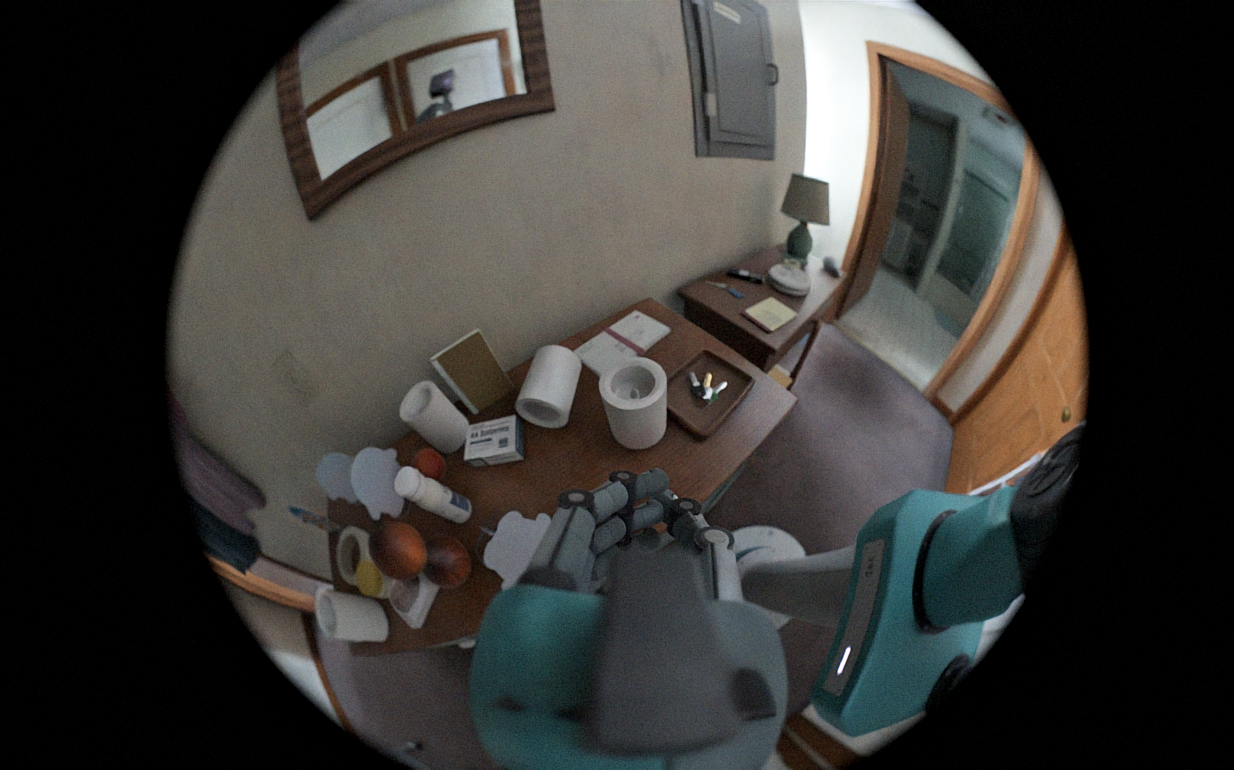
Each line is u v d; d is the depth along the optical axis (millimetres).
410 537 166
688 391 401
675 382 415
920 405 1014
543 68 200
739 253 771
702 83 334
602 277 533
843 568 237
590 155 358
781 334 502
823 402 1215
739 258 787
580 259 478
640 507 118
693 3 161
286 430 203
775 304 567
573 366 395
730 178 557
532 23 130
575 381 395
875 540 159
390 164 181
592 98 285
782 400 370
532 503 305
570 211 407
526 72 197
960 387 740
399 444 379
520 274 423
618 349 475
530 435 380
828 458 997
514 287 430
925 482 703
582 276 503
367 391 330
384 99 110
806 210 563
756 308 562
